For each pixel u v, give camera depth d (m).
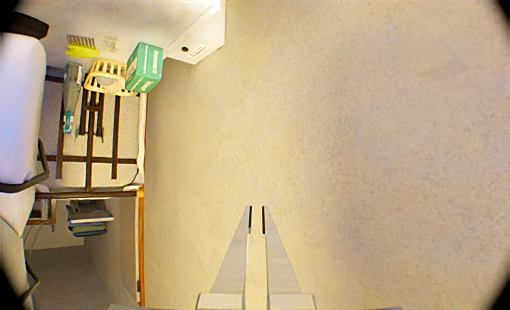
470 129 0.313
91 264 2.646
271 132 0.608
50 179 0.854
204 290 0.796
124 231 1.455
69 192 0.854
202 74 0.894
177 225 0.971
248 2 0.715
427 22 0.359
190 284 0.870
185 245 0.911
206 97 0.861
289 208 0.550
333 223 0.467
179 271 0.940
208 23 0.749
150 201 1.220
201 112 0.881
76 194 0.865
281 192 0.571
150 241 1.197
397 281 0.371
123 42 0.722
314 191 0.504
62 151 0.885
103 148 1.001
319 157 0.500
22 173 0.121
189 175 0.919
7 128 0.107
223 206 0.742
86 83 0.858
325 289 0.468
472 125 0.312
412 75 0.377
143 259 1.263
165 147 1.112
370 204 0.417
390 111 0.401
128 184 1.053
